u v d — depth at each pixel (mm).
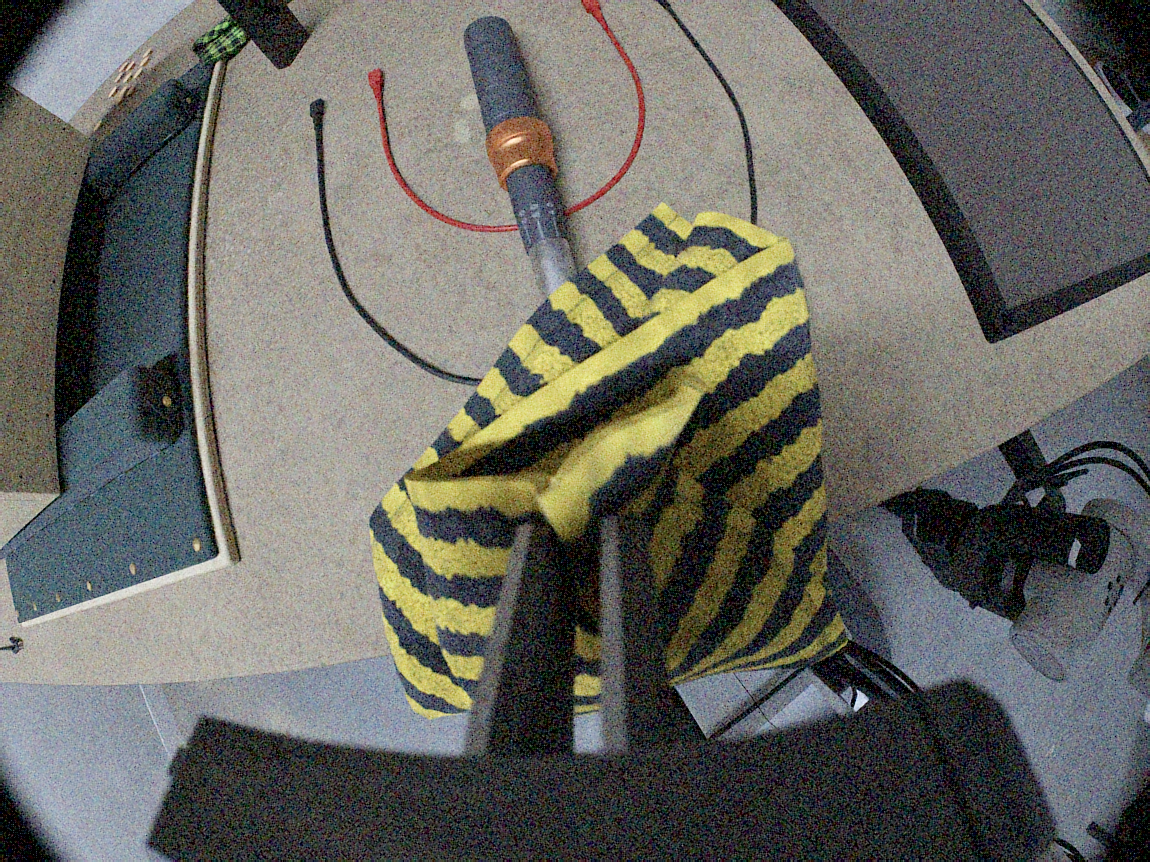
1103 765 760
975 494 954
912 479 180
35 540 216
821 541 165
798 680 332
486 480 125
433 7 229
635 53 210
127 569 199
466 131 214
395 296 209
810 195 194
